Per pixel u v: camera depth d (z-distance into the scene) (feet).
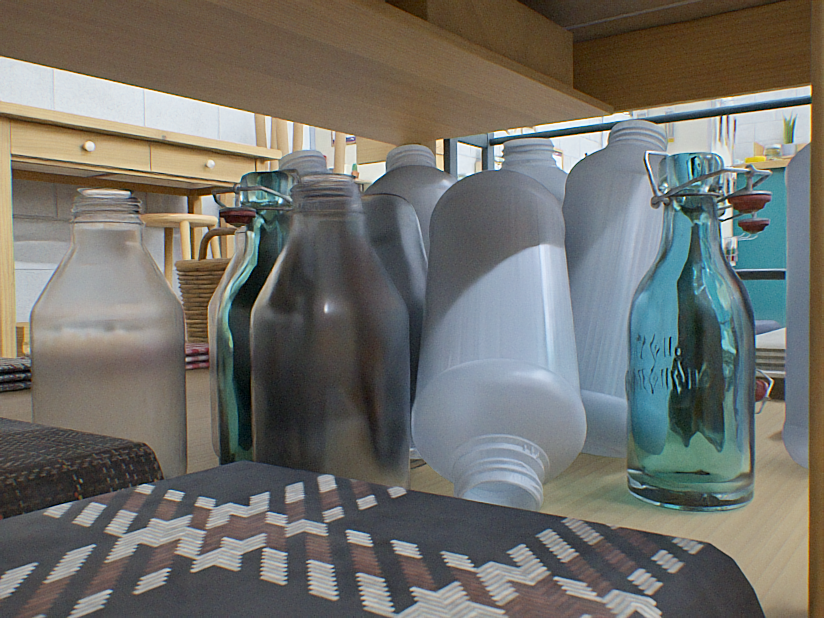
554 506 1.335
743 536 1.166
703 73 5.156
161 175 9.509
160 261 11.349
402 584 0.561
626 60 5.454
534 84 4.508
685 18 5.166
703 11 5.036
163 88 4.497
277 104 4.926
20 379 2.944
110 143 8.880
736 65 5.036
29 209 9.789
